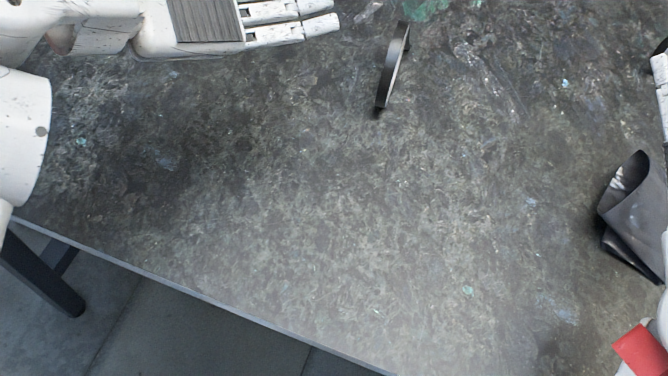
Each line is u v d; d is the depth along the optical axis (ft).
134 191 1.903
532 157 2.107
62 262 3.518
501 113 2.211
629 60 2.430
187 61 2.230
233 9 1.307
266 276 1.778
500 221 1.949
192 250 1.805
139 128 2.042
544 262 1.878
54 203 1.856
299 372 3.933
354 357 1.664
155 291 4.162
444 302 1.776
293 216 1.898
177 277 1.753
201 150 2.011
